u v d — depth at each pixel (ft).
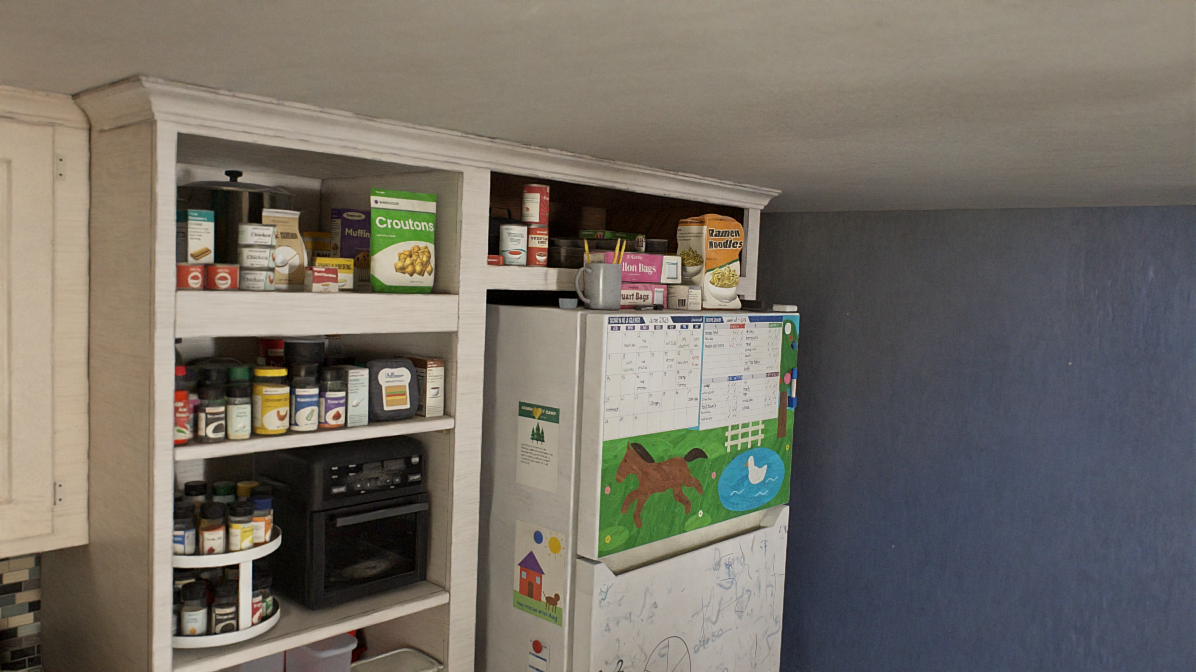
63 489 5.789
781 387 8.435
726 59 4.007
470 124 6.094
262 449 5.656
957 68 3.988
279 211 6.184
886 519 11.606
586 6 3.301
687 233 8.176
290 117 5.538
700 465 7.581
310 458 6.225
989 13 3.176
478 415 6.925
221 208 6.175
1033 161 6.702
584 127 6.026
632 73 4.363
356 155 5.984
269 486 6.153
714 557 7.839
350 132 5.870
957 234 10.915
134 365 5.335
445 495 6.917
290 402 5.909
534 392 7.103
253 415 5.735
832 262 12.051
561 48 3.934
